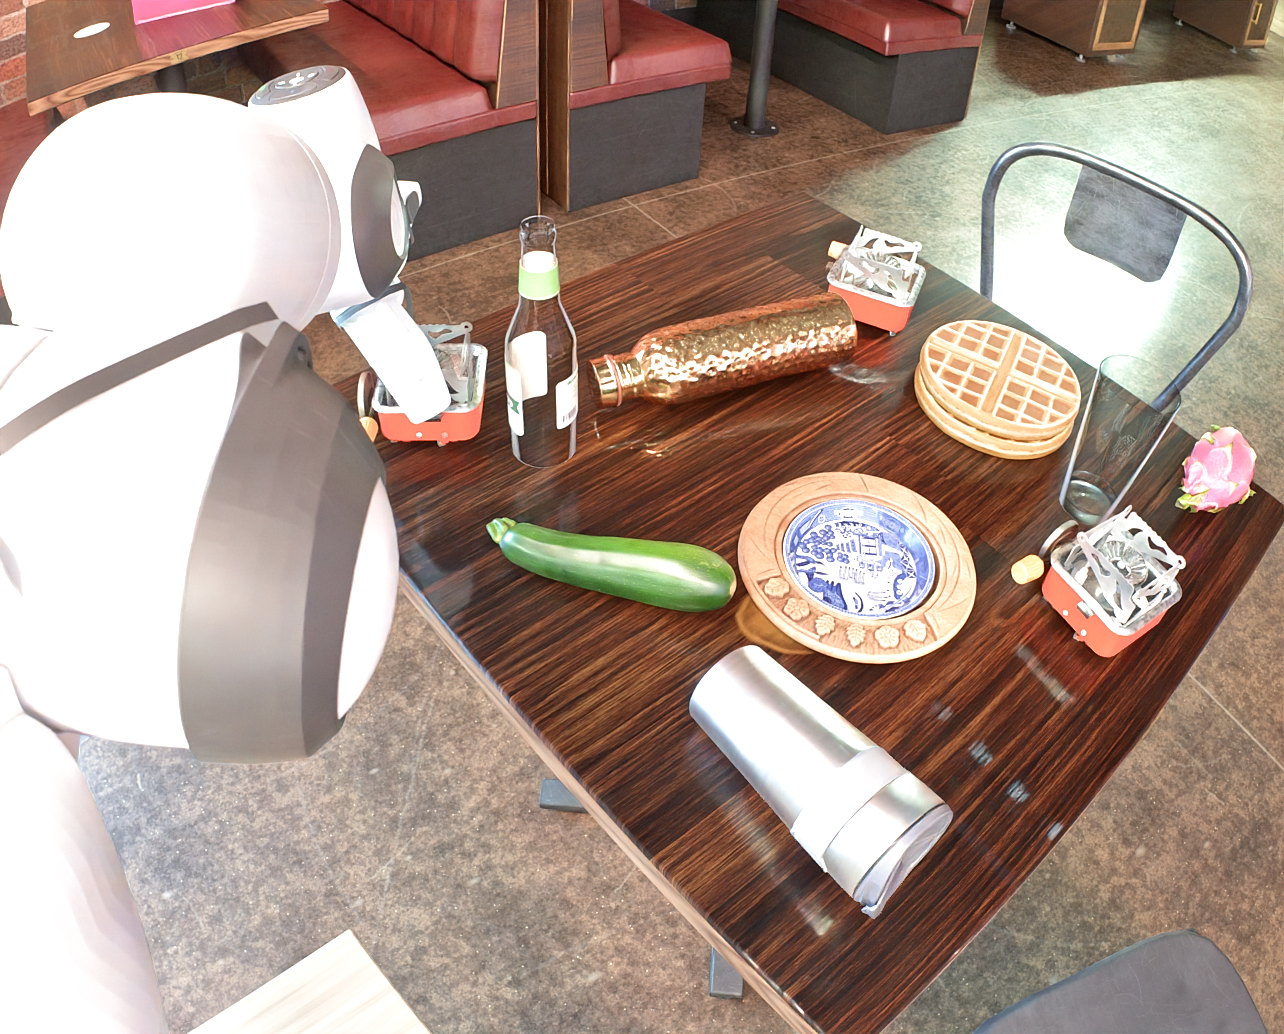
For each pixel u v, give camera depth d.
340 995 0.673
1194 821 1.394
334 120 0.558
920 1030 1.170
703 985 1.224
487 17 2.114
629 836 0.608
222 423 0.216
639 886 1.331
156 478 0.200
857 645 0.692
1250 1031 0.737
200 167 0.241
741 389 0.933
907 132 3.262
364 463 0.237
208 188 0.243
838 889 0.582
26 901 0.162
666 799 0.627
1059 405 0.887
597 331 0.990
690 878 0.587
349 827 1.366
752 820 0.618
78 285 0.229
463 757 1.469
